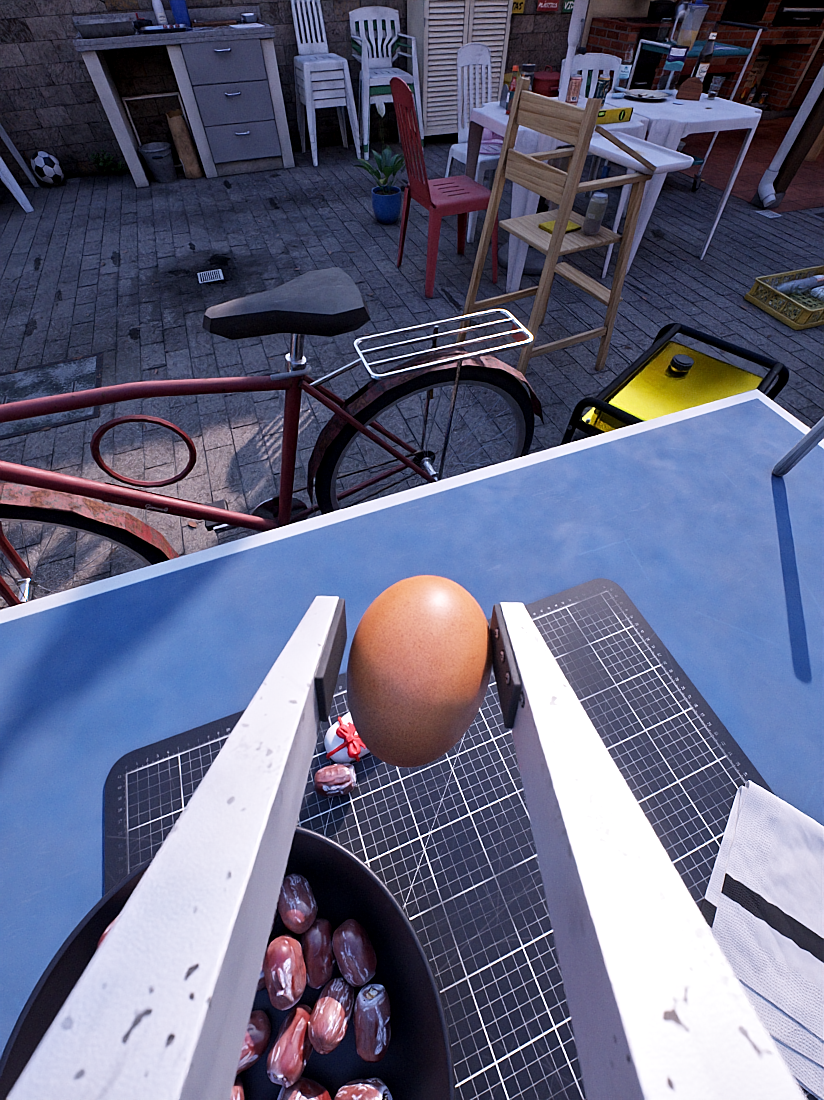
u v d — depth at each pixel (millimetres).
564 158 2596
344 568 536
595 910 56
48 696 446
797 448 583
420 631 110
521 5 3907
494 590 518
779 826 373
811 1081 288
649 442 666
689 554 547
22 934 338
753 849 364
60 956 271
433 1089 250
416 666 106
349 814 384
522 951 331
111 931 53
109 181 3688
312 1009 296
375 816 384
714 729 424
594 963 55
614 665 462
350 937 300
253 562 541
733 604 506
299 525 574
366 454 1728
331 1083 284
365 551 550
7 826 380
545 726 84
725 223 3127
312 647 104
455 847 370
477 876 359
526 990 319
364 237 2950
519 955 330
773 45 4748
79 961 280
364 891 311
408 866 363
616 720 430
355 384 1992
